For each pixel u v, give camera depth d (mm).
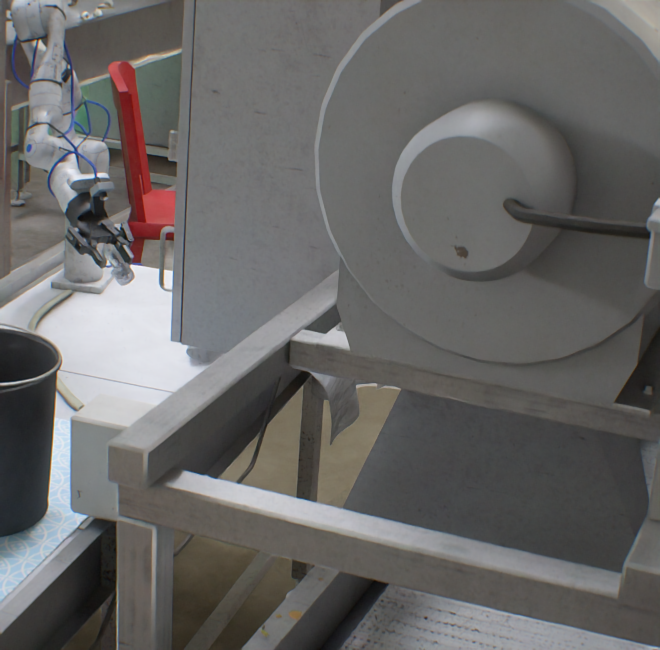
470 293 1486
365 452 4653
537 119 1391
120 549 1393
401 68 1443
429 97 1441
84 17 5710
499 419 1623
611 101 1381
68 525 2580
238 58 2076
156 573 1391
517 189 1334
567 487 1642
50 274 3756
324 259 2120
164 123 7426
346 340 1579
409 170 1364
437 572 1283
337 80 1470
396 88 1450
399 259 1502
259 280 2166
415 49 1432
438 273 1491
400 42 1436
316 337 1606
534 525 1690
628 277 1425
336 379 3232
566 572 1261
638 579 1197
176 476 1375
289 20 2034
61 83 3254
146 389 3146
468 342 1503
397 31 1434
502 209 1344
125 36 5591
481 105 1389
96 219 3121
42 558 2469
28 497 2531
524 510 1683
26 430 2474
